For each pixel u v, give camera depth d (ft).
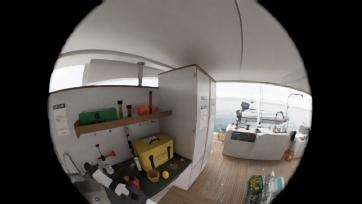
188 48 2.099
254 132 4.674
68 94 0.571
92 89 1.285
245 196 1.327
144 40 1.520
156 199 1.180
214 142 8.610
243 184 2.334
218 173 4.082
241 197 1.423
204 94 2.812
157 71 3.781
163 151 2.354
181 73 2.476
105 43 1.019
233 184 2.704
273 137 3.100
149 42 1.657
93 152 1.205
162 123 3.325
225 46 1.667
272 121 5.481
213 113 4.184
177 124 2.805
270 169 1.989
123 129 2.193
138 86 2.507
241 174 3.264
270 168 2.078
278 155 2.259
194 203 0.905
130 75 2.718
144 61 2.630
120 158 1.990
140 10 0.509
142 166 1.932
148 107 2.401
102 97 1.586
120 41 1.242
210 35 1.344
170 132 3.079
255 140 4.457
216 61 2.835
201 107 2.660
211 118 3.923
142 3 0.350
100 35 0.636
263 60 1.501
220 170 4.330
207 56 2.525
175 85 2.681
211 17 0.748
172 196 1.148
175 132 2.909
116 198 0.553
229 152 5.932
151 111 2.328
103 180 0.398
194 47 2.017
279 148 2.384
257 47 1.076
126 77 2.596
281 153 2.030
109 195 0.513
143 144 2.181
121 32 0.931
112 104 1.871
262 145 3.778
